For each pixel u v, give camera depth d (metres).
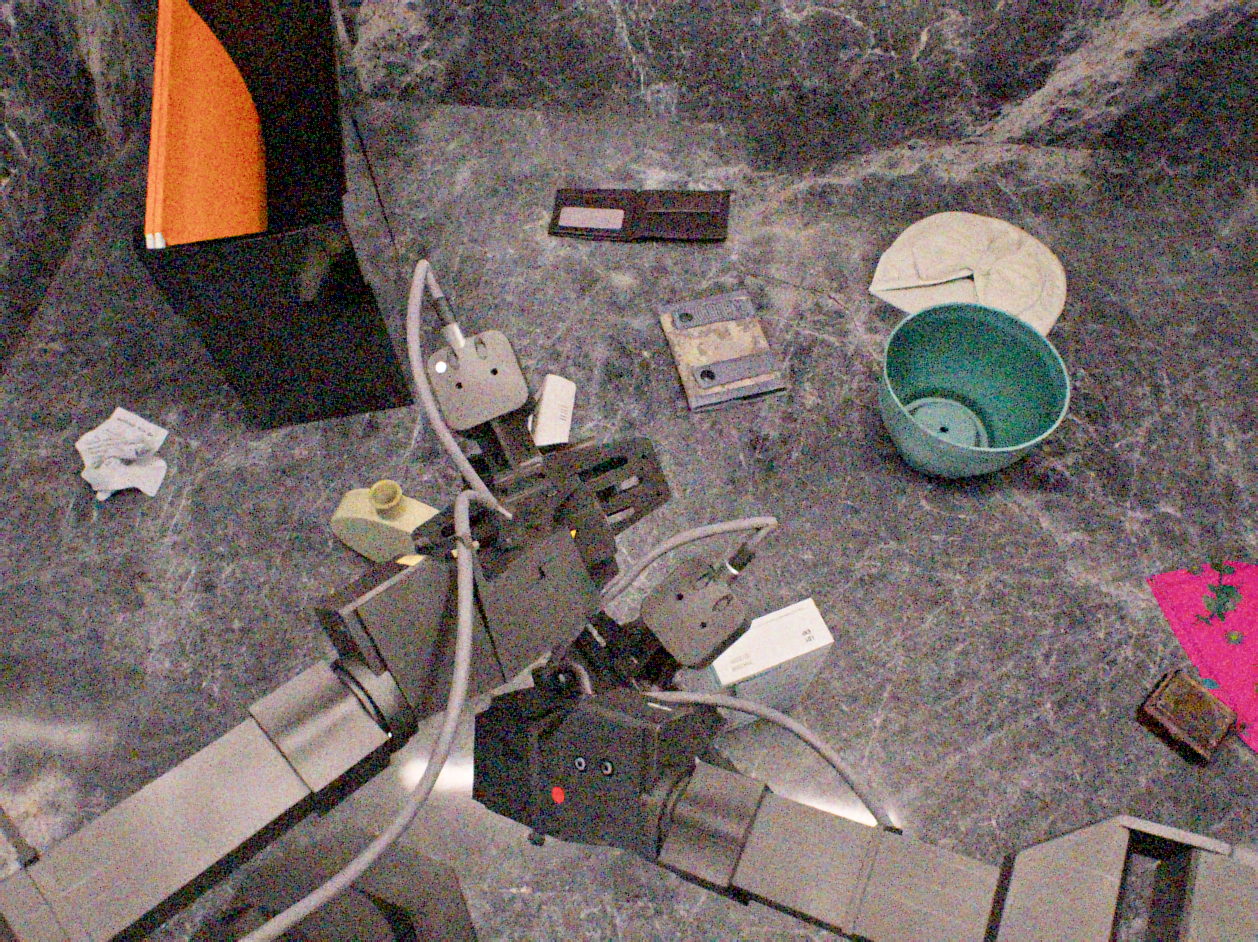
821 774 0.738
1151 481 0.871
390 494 0.729
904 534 0.843
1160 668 0.782
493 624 0.393
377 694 0.362
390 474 0.871
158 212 0.680
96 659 0.782
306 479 0.868
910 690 0.772
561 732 0.420
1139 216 1.039
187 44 0.817
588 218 1.021
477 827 0.717
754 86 1.061
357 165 0.822
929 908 0.334
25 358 0.935
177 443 0.887
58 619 0.799
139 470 0.855
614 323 0.961
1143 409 0.911
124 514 0.849
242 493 0.860
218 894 0.693
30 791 0.729
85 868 0.315
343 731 0.359
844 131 1.103
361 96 0.937
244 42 0.891
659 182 1.062
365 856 0.332
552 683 0.494
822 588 0.816
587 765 0.412
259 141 0.942
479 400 0.480
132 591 0.812
